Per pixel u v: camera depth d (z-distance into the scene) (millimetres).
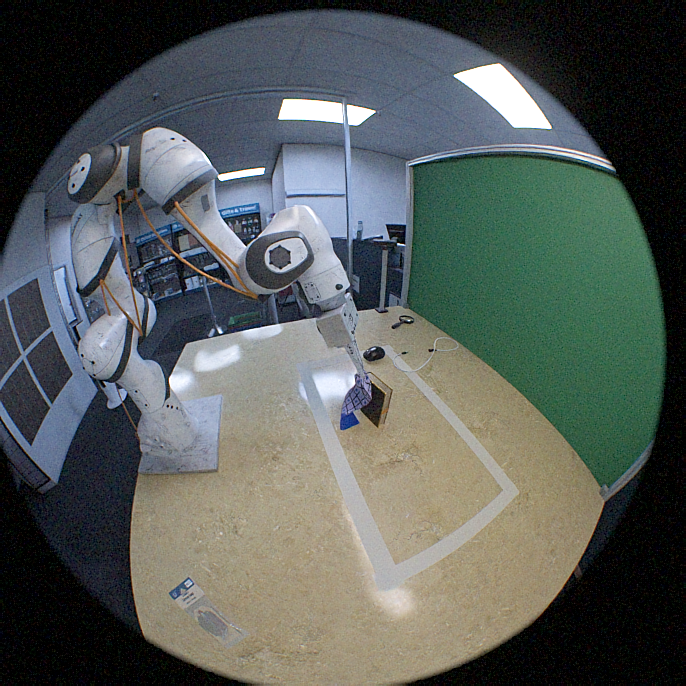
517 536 179
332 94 965
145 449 392
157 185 158
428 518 297
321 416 559
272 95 871
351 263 2148
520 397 523
